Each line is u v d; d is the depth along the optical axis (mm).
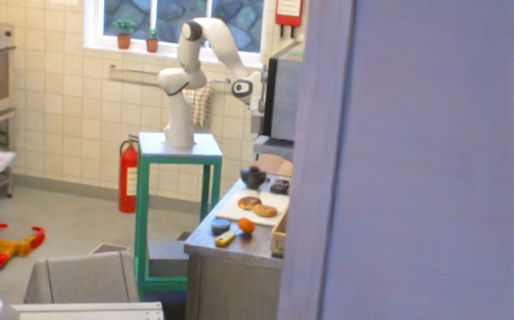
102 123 5592
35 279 2652
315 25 1337
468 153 1339
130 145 5445
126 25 5440
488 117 1316
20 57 5597
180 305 4253
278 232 2843
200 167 5515
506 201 1346
